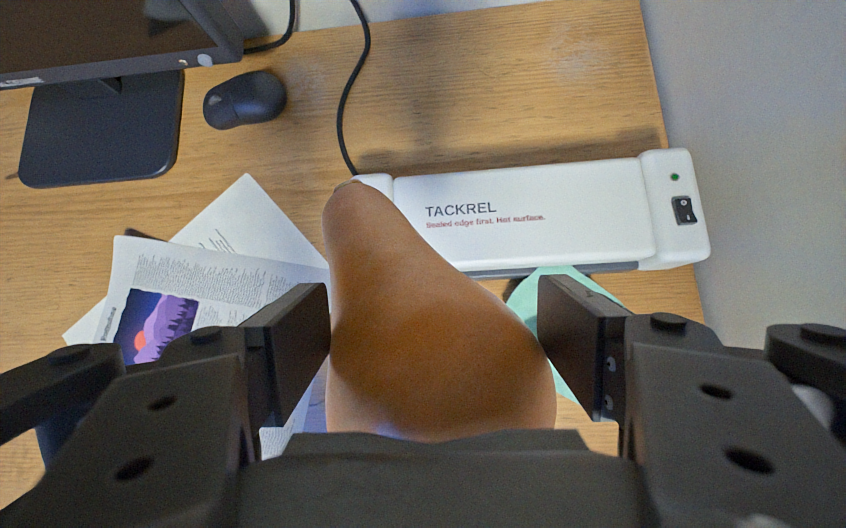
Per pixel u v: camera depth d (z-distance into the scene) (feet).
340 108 1.458
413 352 0.269
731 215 1.093
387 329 0.288
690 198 1.024
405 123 1.439
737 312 1.095
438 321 0.284
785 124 0.903
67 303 1.436
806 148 0.855
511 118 1.397
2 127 1.644
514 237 1.080
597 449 1.144
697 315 1.191
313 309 0.306
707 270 1.211
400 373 0.262
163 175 1.507
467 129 1.407
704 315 1.239
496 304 0.318
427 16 1.528
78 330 1.404
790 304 0.921
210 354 0.181
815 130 0.832
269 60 1.566
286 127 1.492
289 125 1.492
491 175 1.126
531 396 0.271
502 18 1.488
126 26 1.059
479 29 1.489
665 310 1.204
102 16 1.022
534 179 1.109
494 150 1.378
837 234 0.799
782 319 0.946
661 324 0.185
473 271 1.197
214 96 1.411
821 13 0.803
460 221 1.107
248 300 1.353
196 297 1.377
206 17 1.052
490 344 0.275
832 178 0.802
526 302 1.231
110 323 1.393
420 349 0.269
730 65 1.061
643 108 1.350
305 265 1.358
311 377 0.295
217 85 1.440
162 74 1.553
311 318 0.300
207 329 0.202
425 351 0.268
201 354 0.181
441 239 1.102
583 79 1.398
